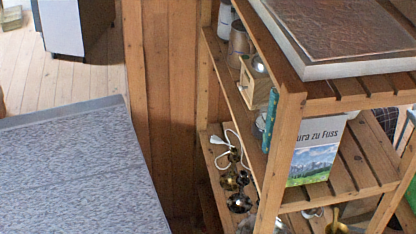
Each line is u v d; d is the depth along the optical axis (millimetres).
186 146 2170
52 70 3625
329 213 1646
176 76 1885
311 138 966
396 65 888
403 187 1109
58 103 3295
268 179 974
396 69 896
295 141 886
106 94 3391
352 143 1188
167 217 2525
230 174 1723
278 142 882
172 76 1881
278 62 909
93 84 3484
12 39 4023
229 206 1660
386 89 853
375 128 1238
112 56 3790
